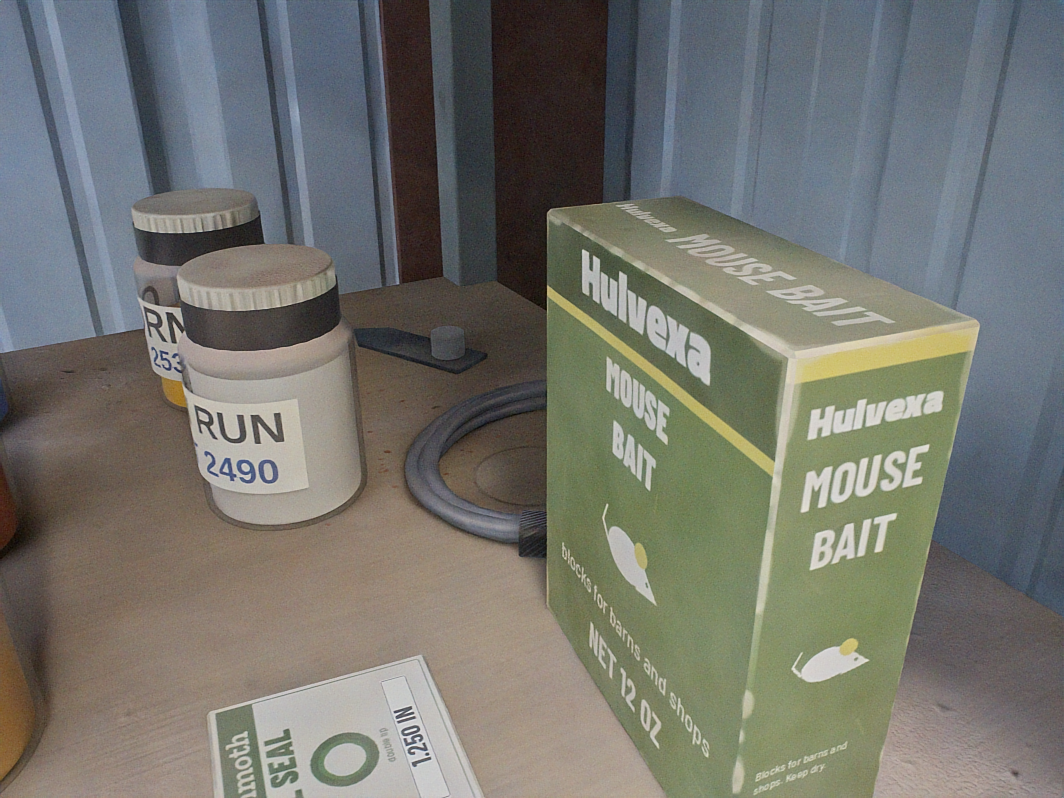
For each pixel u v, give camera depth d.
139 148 0.857
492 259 0.720
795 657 0.219
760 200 0.746
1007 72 0.541
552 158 0.855
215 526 0.410
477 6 0.635
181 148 0.905
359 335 0.610
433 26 0.652
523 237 0.872
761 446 0.194
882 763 0.286
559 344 0.296
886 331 0.189
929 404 0.199
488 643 0.338
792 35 0.678
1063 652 0.332
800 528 0.200
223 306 0.361
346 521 0.413
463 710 0.307
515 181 0.844
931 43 0.580
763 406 0.191
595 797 0.275
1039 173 0.537
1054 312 0.548
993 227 0.570
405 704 0.288
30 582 0.373
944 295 0.619
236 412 0.374
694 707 0.247
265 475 0.387
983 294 0.587
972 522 0.633
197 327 0.369
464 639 0.340
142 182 0.870
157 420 0.506
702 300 0.208
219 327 0.364
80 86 0.814
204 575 0.377
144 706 0.310
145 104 0.858
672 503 0.239
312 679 0.321
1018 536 0.608
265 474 0.387
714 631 0.229
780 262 0.235
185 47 0.866
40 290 0.862
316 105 0.923
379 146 0.978
